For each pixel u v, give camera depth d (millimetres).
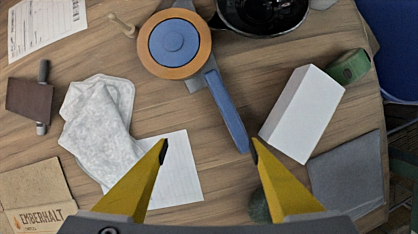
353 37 395
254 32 374
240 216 438
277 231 80
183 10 350
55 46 414
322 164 413
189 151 427
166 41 352
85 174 439
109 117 398
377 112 409
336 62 374
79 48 414
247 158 426
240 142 377
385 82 893
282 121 342
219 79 368
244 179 430
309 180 427
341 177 419
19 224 456
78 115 387
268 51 405
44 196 442
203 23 351
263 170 158
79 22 407
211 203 437
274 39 402
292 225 82
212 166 429
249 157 426
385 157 418
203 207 438
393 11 798
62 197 440
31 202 446
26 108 408
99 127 398
